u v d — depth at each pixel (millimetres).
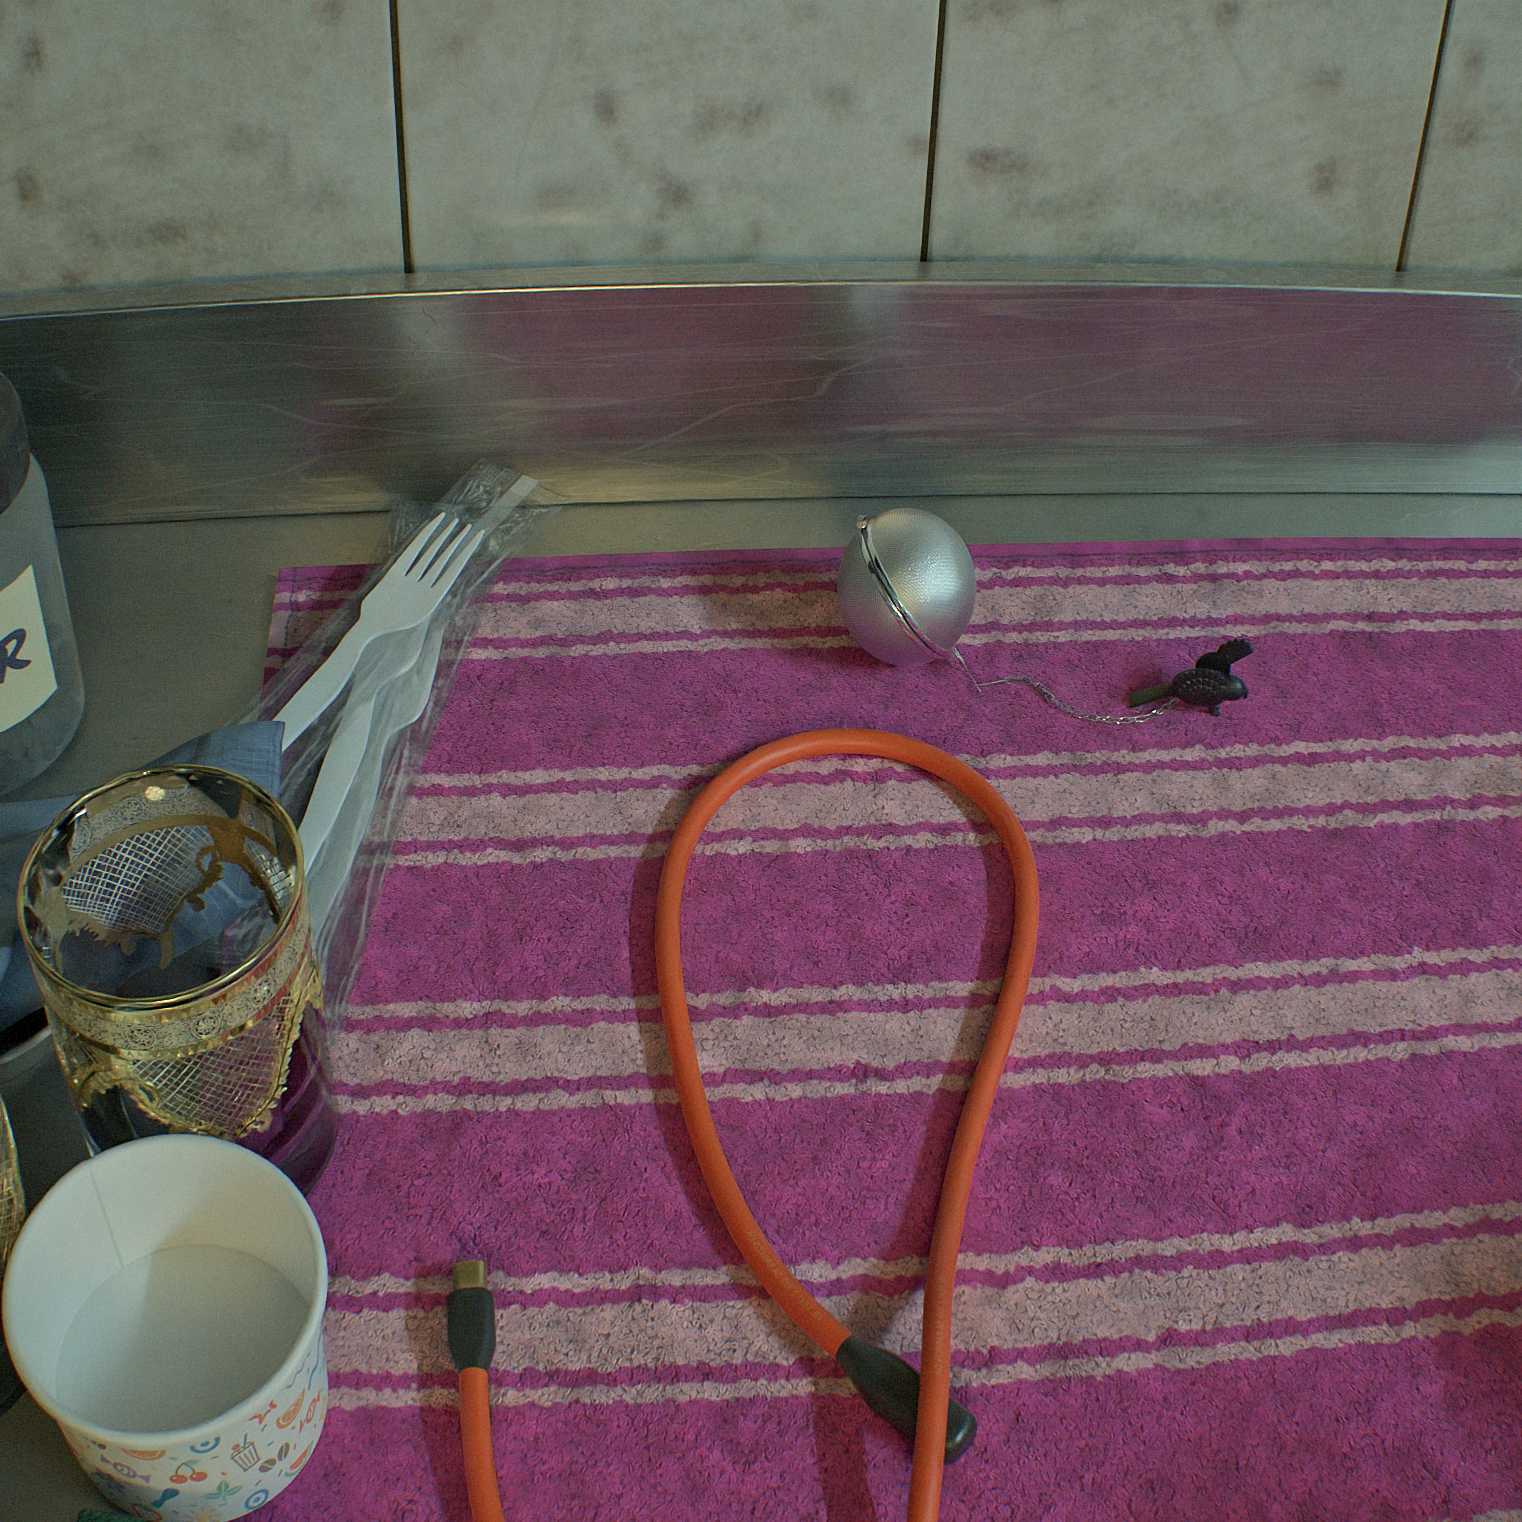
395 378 769
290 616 757
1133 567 794
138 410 766
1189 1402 547
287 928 527
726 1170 587
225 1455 489
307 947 546
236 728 683
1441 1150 607
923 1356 534
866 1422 541
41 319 737
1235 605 781
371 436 784
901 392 793
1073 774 714
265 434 779
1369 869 688
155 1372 526
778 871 678
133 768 705
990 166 765
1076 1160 603
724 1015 636
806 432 801
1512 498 846
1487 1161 604
